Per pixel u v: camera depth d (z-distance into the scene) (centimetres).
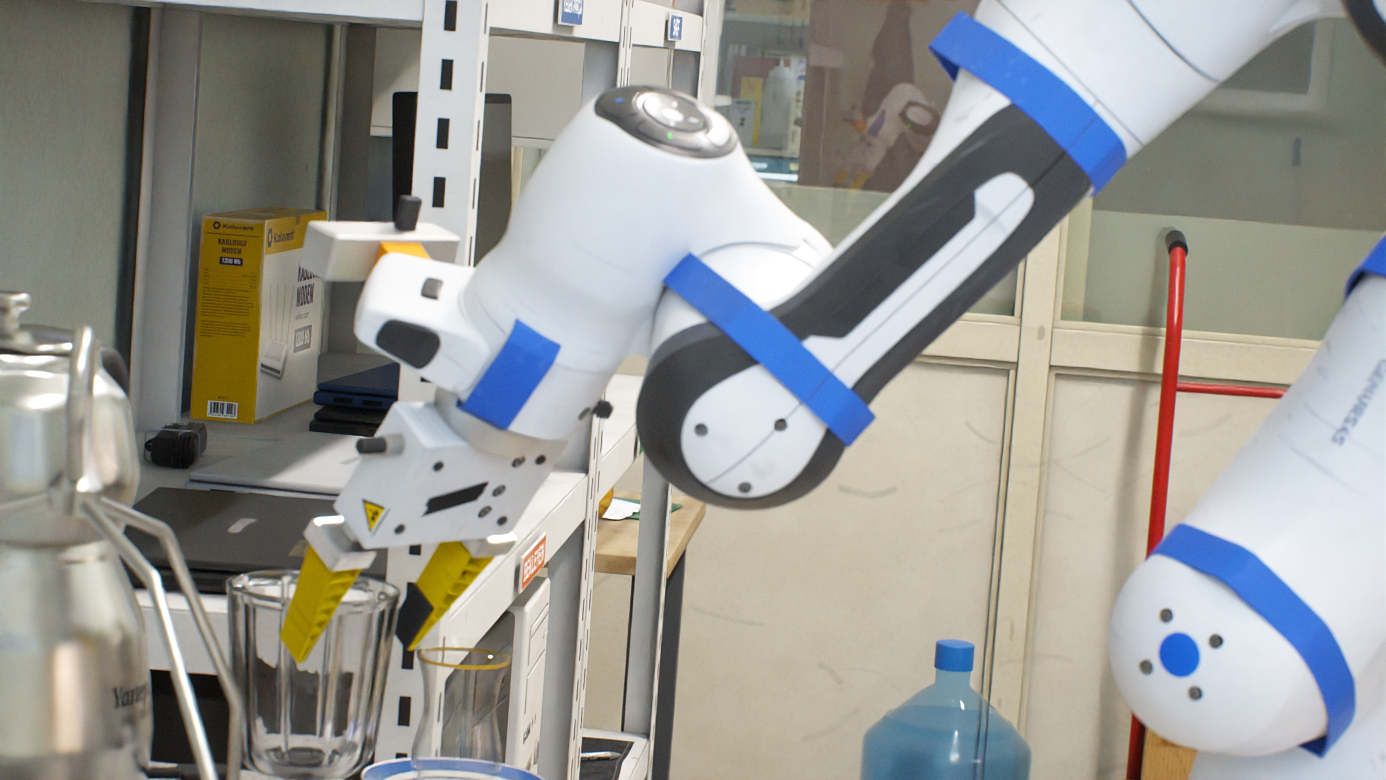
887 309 148.0
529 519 264.4
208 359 314.4
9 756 167.1
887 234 146.9
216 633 212.1
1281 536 144.6
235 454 291.1
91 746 169.6
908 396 521.6
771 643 527.4
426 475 161.9
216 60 330.5
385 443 160.3
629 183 153.1
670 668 461.2
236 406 314.5
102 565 172.2
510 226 158.0
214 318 314.0
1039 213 146.7
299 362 331.3
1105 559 521.2
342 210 392.1
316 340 338.1
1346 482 145.2
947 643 502.9
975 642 524.3
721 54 959.6
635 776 375.2
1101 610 522.0
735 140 156.1
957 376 520.6
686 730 530.0
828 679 527.1
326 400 312.2
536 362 157.2
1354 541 144.6
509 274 157.7
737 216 156.4
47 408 168.2
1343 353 147.1
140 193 297.4
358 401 311.6
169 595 216.8
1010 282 528.2
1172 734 145.5
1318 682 144.1
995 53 147.7
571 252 154.9
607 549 407.5
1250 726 143.5
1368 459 145.1
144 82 302.1
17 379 168.6
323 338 390.5
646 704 394.3
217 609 213.0
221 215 315.5
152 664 212.7
